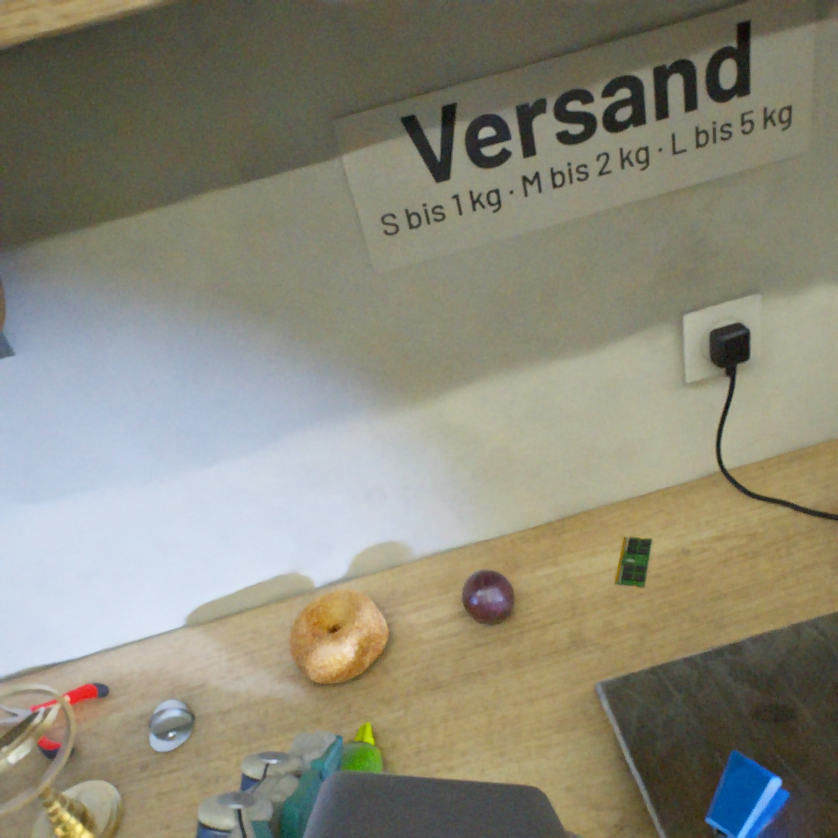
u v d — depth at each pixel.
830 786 0.507
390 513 0.828
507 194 0.660
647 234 0.708
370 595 0.830
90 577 0.806
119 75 0.570
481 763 0.634
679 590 0.738
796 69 0.645
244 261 0.658
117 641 0.858
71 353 0.675
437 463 0.804
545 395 0.782
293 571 0.848
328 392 0.738
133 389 0.703
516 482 0.834
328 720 0.706
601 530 0.832
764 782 0.486
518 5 0.590
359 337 0.714
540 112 0.629
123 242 0.633
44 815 0.646
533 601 0.769
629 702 0.593
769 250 0.738
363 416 0.759
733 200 0.704
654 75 0.629
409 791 0.096
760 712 0.561
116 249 0.635
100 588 0.815
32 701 0.815
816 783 0.511
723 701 0.575
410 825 0.085
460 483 0.822
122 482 0.752
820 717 0.548
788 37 0.631
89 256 0.635
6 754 0.573
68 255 0.632
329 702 0.723
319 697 0.730
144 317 0.670
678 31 0.614
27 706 0.810
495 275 0.704
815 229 0.734
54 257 0.631
